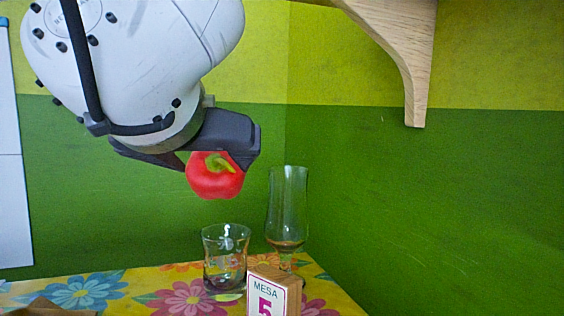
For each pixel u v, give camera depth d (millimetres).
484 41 429
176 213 1038
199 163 445
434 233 516
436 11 499
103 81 170
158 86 191
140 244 1018
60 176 913
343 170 768
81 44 146
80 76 156
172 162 408
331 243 832
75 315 408
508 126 402
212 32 196
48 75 169
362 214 701
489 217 428
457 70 469
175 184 1021
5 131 849
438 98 502
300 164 999
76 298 516
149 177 992
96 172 941
